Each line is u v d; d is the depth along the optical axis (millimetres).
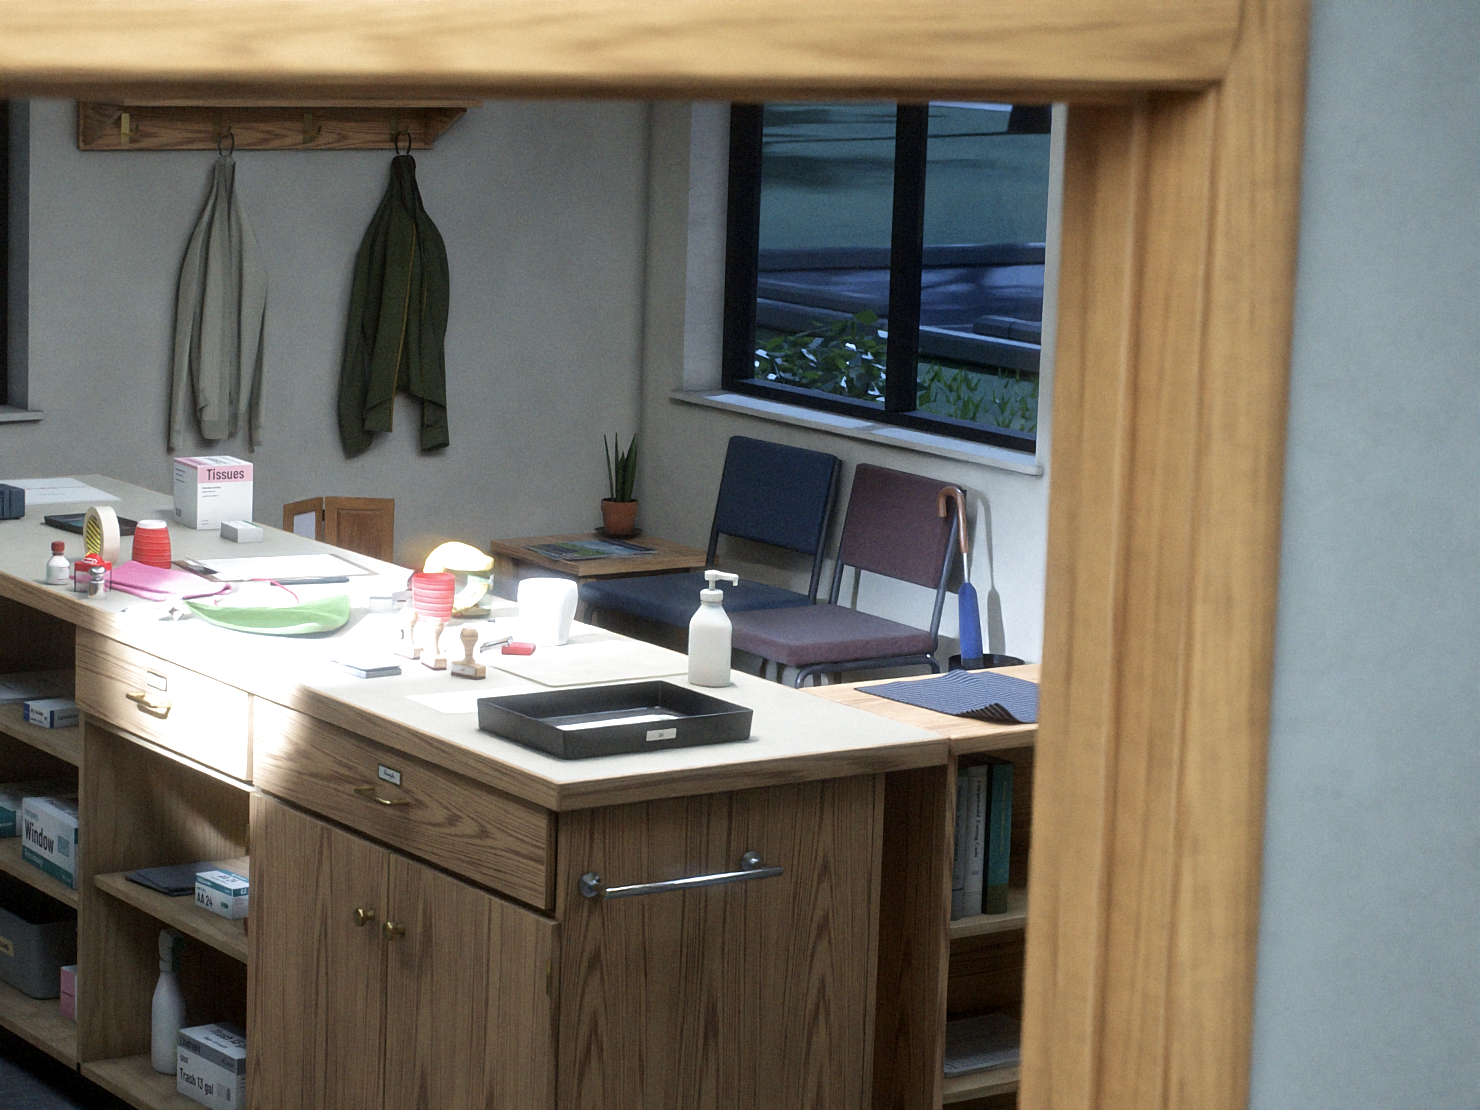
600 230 10101
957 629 9163
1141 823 2126
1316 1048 2198
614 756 5363
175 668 6173
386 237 9650
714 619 5869
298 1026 5893
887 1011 5754
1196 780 2099
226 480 7247
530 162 9944
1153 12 1992
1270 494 2093
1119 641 2127
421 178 9761
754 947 5460
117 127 9227
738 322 10105
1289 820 2158
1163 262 2082
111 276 9298
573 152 10016
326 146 9567
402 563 9899
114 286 9306
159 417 9430
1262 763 2120
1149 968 2128
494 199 9897
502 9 1764
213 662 6028
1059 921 2174
